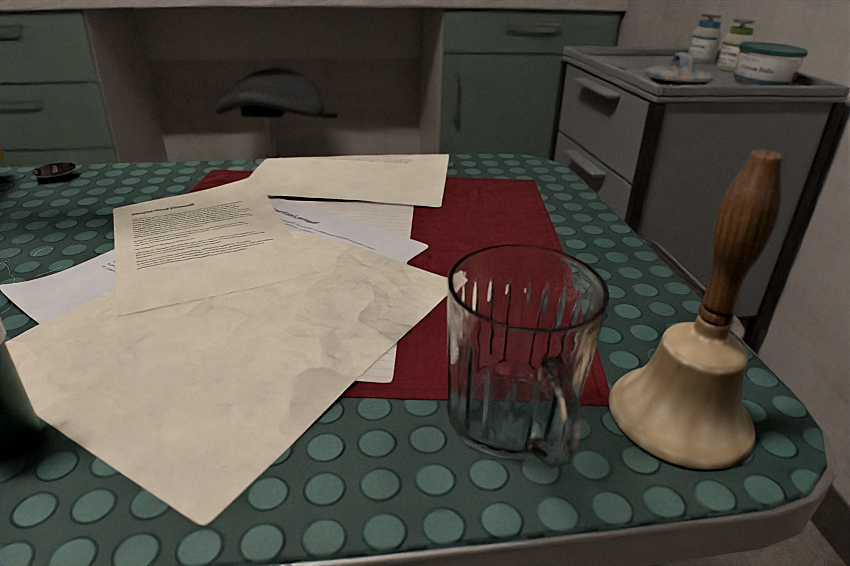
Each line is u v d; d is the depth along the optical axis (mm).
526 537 267
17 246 501
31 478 285
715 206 1114
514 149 2122
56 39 1738
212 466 296
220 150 2537
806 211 1190
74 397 335
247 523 268
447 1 1816
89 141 1909
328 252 492
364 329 398
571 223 566
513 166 707
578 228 557
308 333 391
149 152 2282
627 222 1096
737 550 291
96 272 462
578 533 270
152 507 274
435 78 2076
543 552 268
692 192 1088
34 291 431
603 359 381
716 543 285
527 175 680
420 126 2554
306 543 260
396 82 2486
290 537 262
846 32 1059
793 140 1069
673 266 567
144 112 2238
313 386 347
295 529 266
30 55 1750
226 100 1918
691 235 1140
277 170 669
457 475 296
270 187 625
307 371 357
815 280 1175
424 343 391
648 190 1068
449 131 2056
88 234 524
